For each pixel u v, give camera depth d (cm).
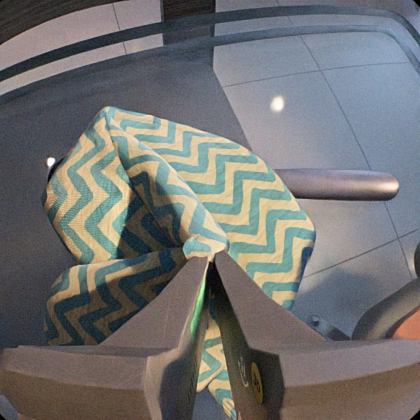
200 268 10.6
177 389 7.2
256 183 17.6
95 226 14.7
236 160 17.9
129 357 5.0
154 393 5.3
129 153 15.3
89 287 13.3
